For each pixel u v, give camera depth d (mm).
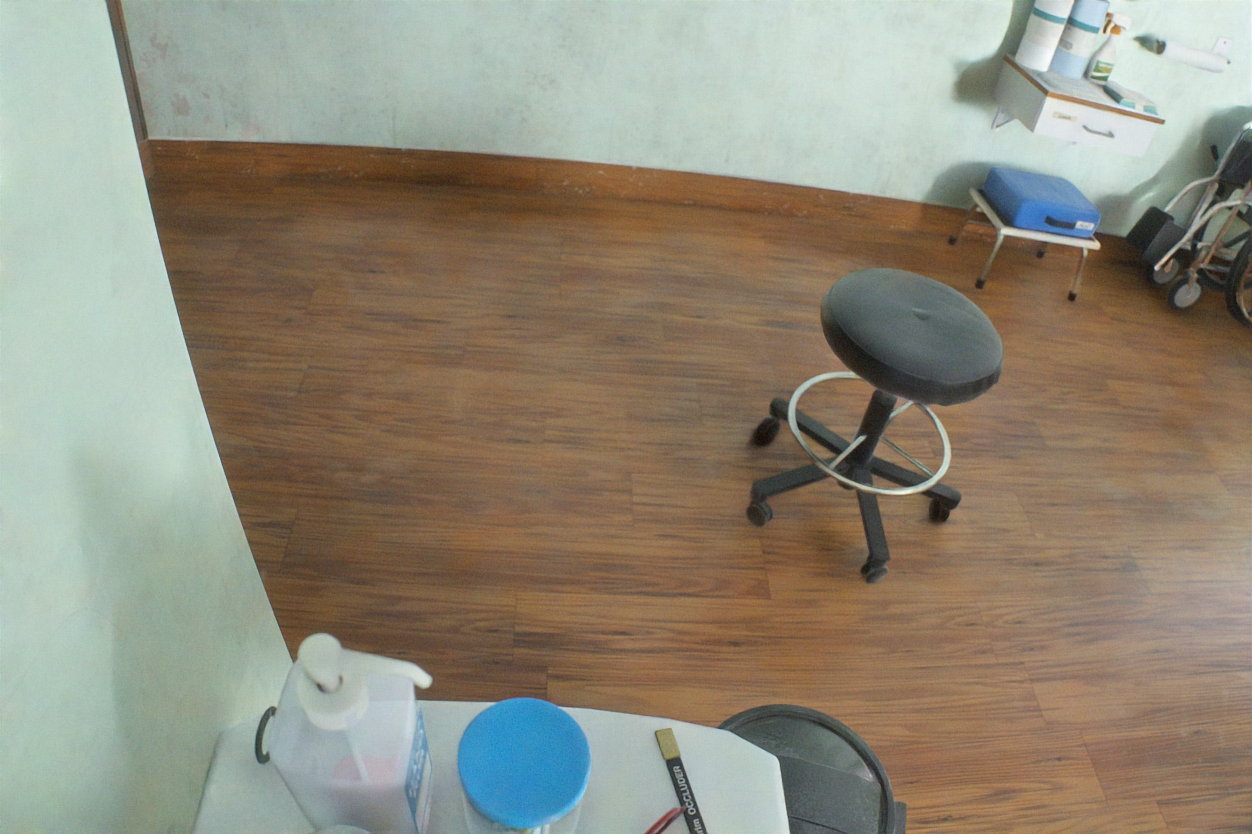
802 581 1531
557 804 398
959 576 1587
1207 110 2394
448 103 2319
